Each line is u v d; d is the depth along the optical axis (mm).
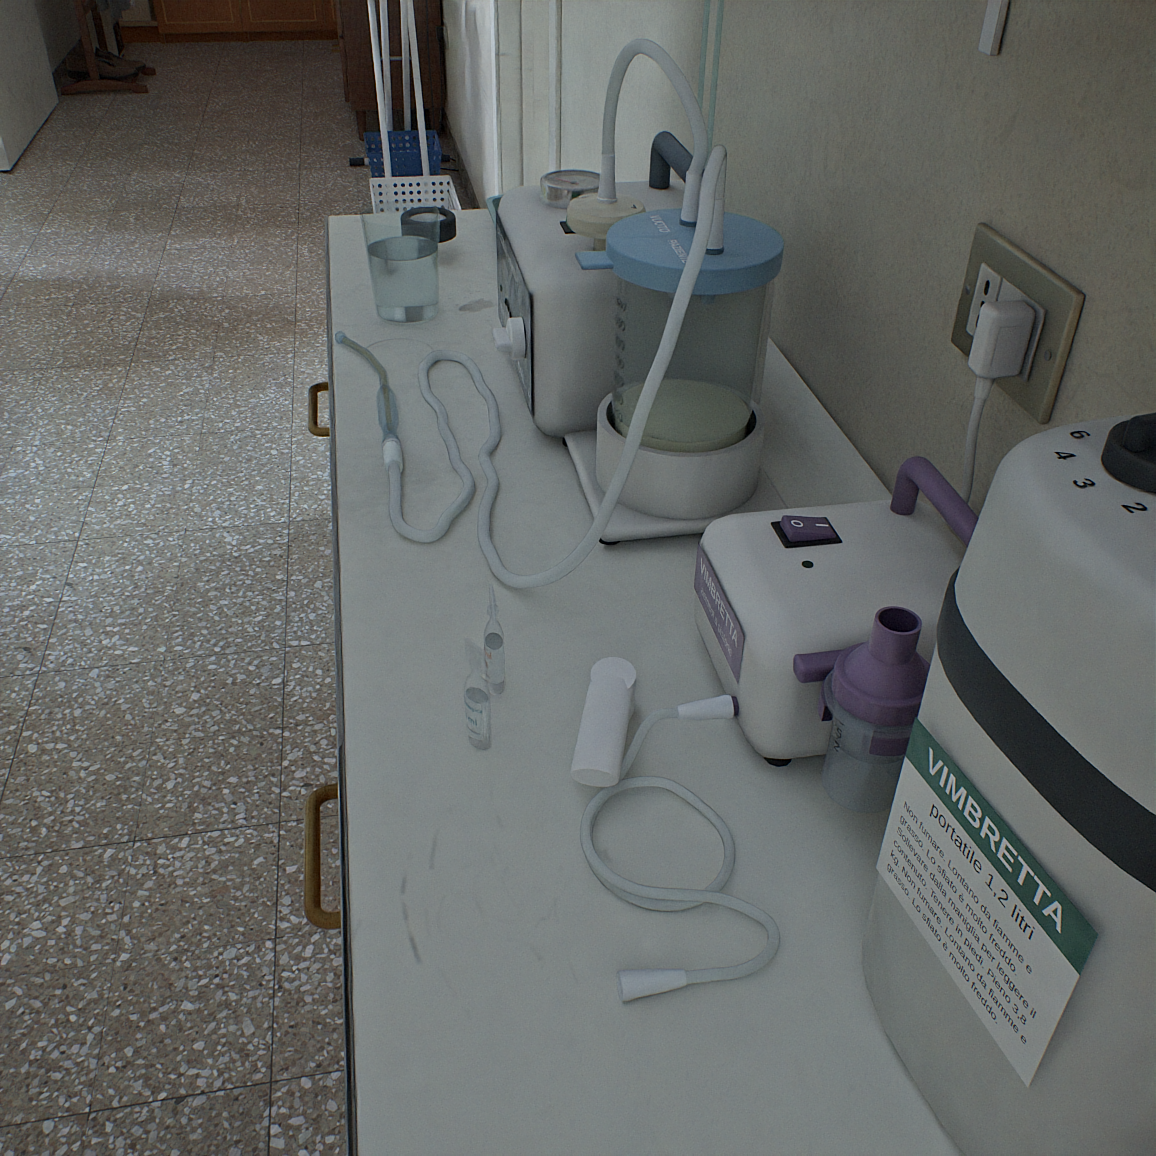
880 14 815
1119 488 351
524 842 581
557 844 580
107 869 1559
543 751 634
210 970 1433
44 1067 1325
